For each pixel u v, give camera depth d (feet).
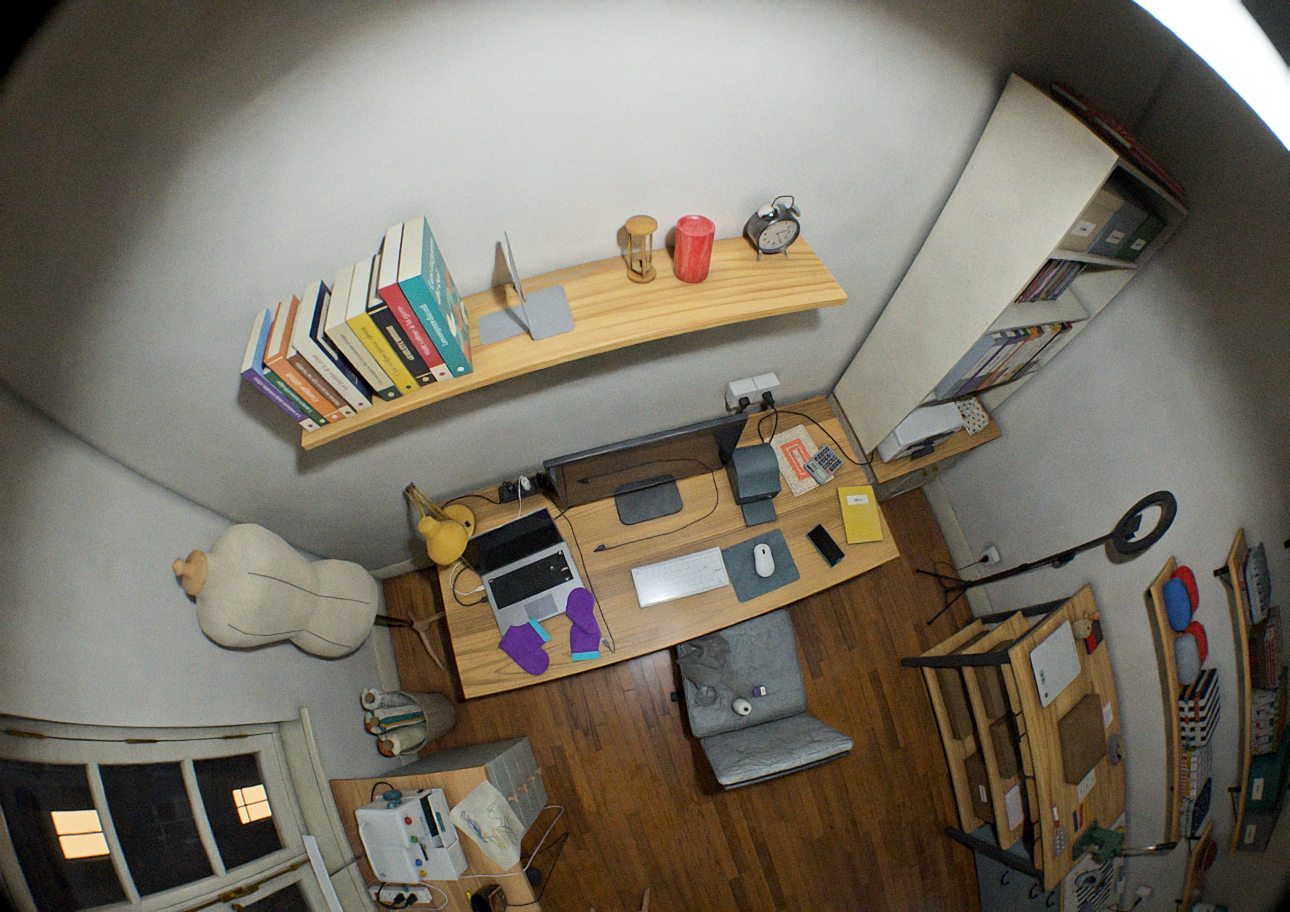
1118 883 1.903
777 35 1.364
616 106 1.657
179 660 2.256
